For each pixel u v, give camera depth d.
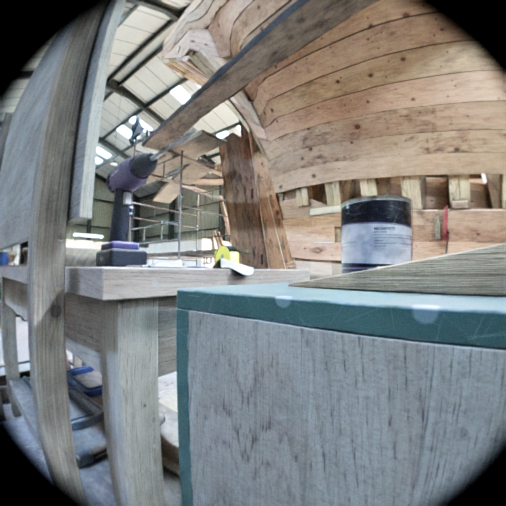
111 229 0.584
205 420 0.213
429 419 0.121
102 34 0.378
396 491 0.125
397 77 2.288
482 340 0.110
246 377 0.189
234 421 0.195
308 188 3.956
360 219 0.397
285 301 0.173
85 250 0.649
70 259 0.619
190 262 14.062
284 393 0.170
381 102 2.572
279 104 3.462
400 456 0.127
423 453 0.120
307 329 0.163
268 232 4.381
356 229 0.402
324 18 1.998
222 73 2.776
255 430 0.183
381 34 2.048
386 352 0.135
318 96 2.999
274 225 4.315
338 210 3.656
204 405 0.214
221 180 6.453
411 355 0.128
